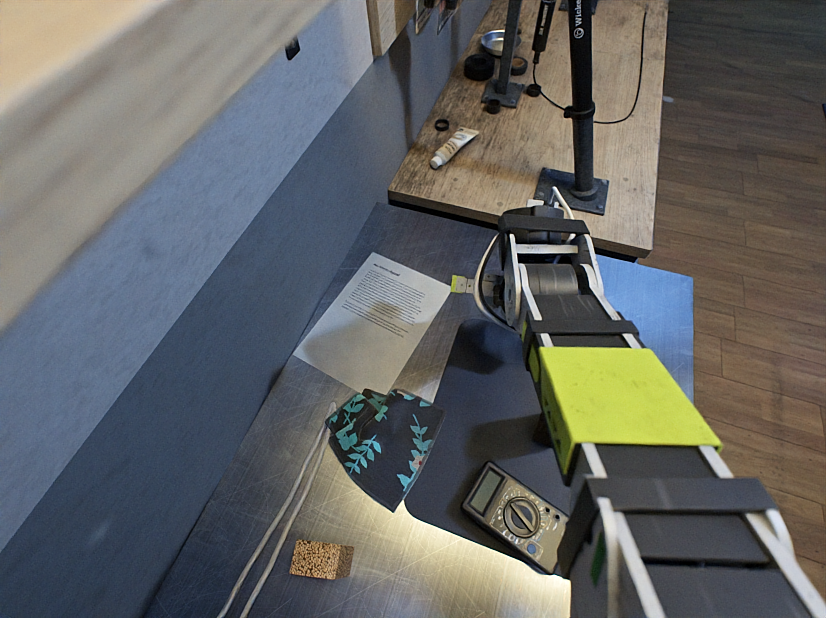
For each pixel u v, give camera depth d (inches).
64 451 12.94
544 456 22.01
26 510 12.28
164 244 14.44
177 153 2.85
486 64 42.02
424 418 23.18
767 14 118.23
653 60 43.53
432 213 34.99
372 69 25.98
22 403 11.35
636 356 9.79
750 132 90.33
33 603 13.35
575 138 28.97
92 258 12.13
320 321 27.03
